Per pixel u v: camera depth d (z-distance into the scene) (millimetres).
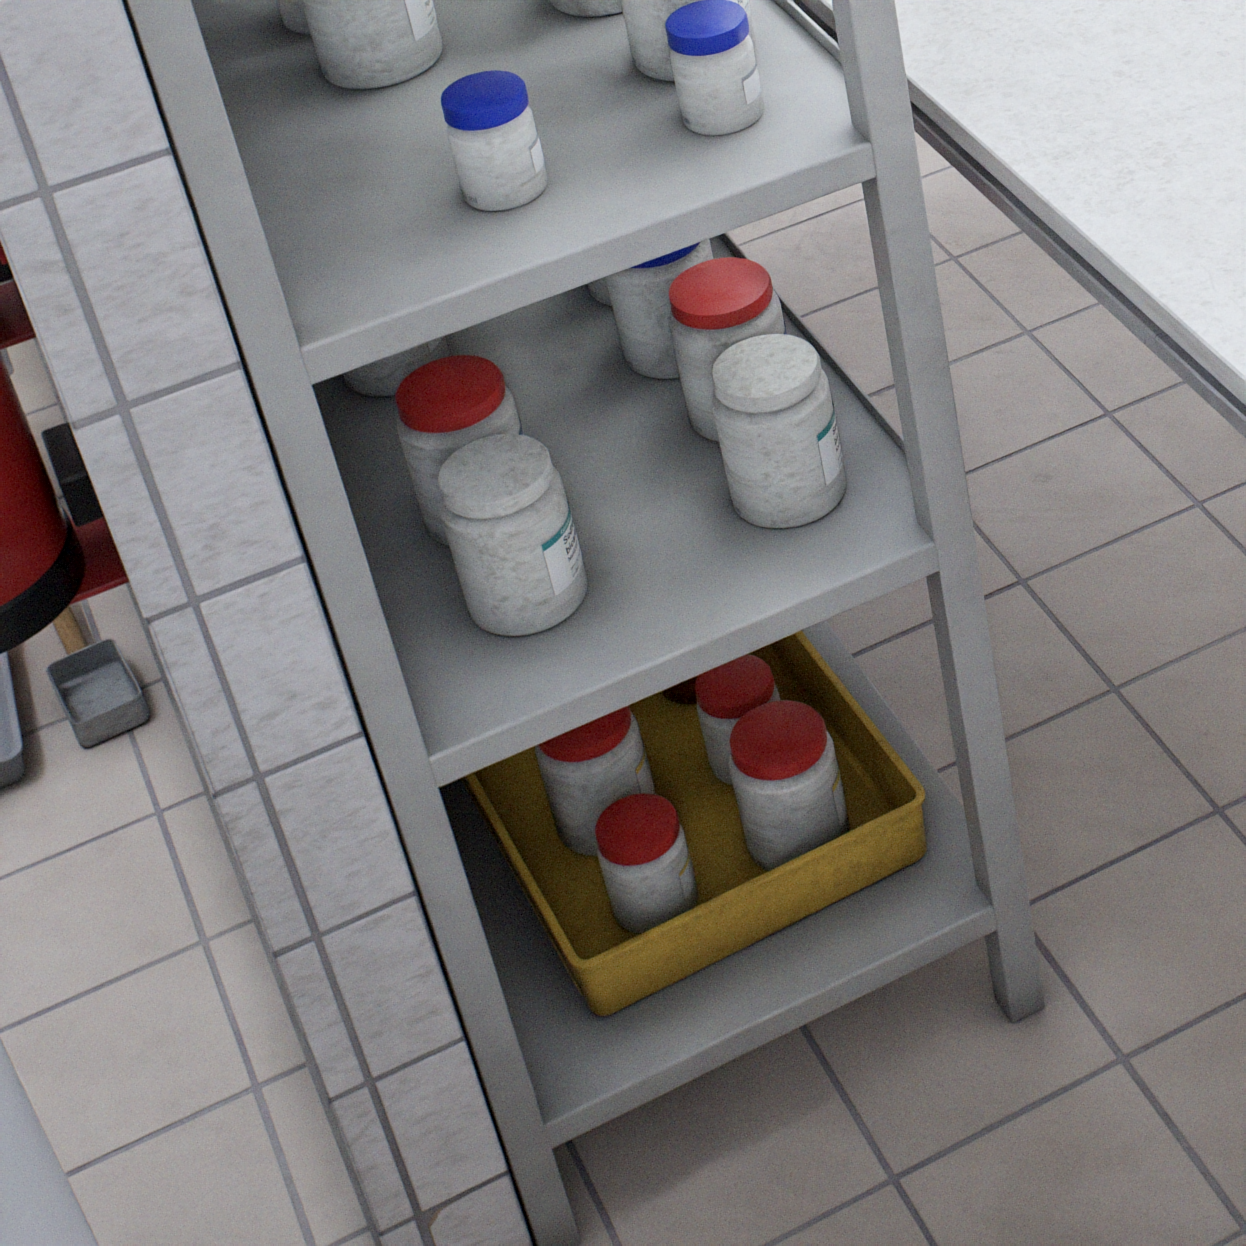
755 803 2082
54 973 2306
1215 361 1537
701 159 1696
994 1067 2119
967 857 2127
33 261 1448
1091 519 2689
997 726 1989
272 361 1550
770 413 1855
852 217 3222
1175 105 1775
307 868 1726
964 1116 2082
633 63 1815
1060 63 1839
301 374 1564
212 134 1469
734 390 1853
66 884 2396
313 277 1623
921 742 2440
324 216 1683
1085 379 2892
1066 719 2447
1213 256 1617
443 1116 1884
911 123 1701
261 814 1689
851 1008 2185
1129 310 1659
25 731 2578
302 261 1640
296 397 1569
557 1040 2010
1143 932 2222
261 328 1537
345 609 1653
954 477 1856
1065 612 2573
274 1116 2150
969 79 1833
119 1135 2149
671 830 2054
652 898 2063
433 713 1777
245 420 1557
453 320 1600
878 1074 2125
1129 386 2873
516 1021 2030
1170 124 1755
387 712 1704
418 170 1721
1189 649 2511
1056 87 1811
